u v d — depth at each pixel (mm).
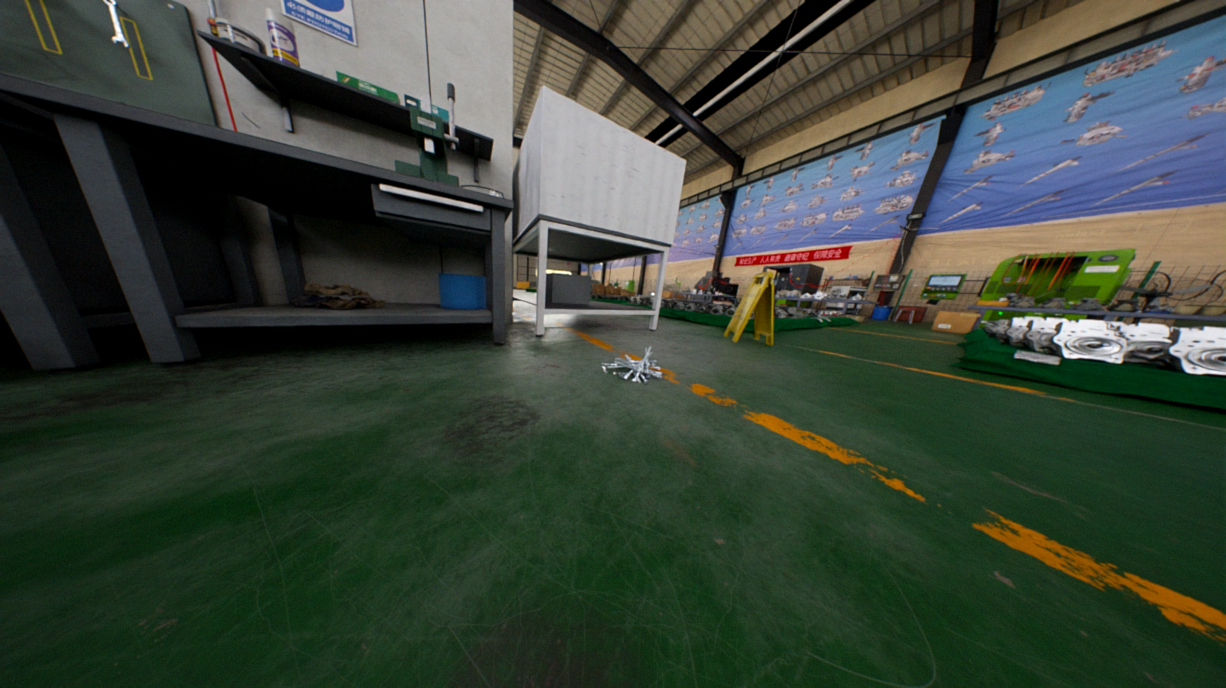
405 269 1346
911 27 5436
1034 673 182
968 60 5793
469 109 1312
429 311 1031
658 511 298
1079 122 4734
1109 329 978
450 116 903
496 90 1351
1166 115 4143
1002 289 4443
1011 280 4366
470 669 167
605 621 196
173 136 560
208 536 240
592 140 1174
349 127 1107
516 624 191
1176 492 391
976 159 5713
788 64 6550
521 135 10712
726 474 369
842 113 7754
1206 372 818
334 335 1073
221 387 541
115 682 153
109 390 500
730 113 8378
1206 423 685
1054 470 428
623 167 1295
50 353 543
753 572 238
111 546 226
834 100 7280
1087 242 4724
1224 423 693
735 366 973
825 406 640
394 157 1209
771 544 266
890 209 6906
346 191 854
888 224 6952
